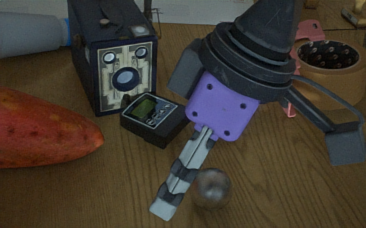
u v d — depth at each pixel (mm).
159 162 582
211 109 365
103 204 530
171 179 401
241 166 585
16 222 506
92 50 575
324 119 369
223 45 351
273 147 613
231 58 348
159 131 584
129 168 572
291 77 369
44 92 667
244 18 346
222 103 361
